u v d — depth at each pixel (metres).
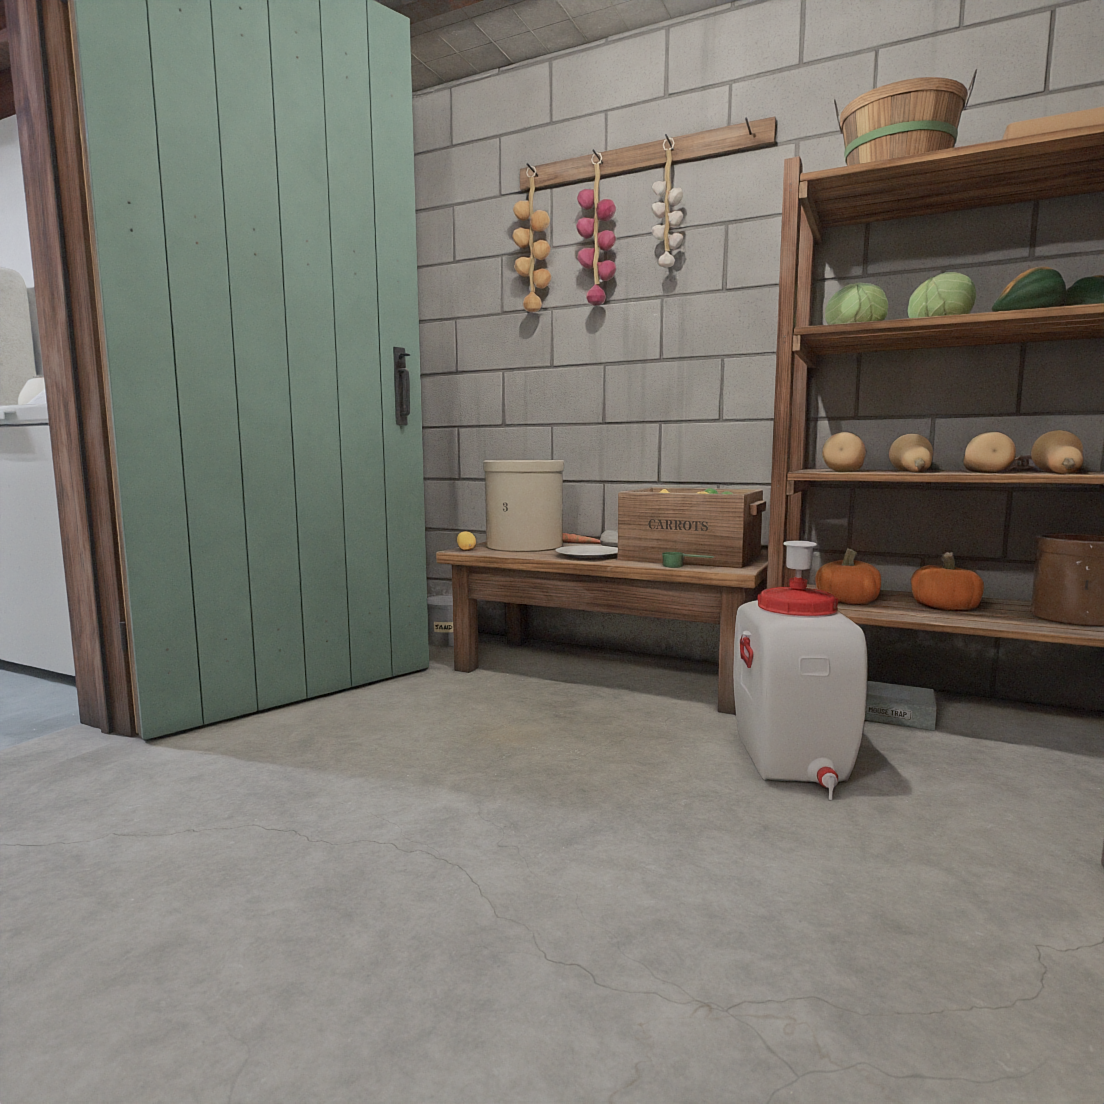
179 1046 0.837
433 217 2.609
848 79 1.966
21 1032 0.858
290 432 1.883
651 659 2.402
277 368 1.842
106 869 1.195
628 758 1.623
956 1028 0.859
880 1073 0.797
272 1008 0.894
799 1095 0.770
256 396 1.811
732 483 2.257
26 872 1.187
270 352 1.825
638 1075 0.796
